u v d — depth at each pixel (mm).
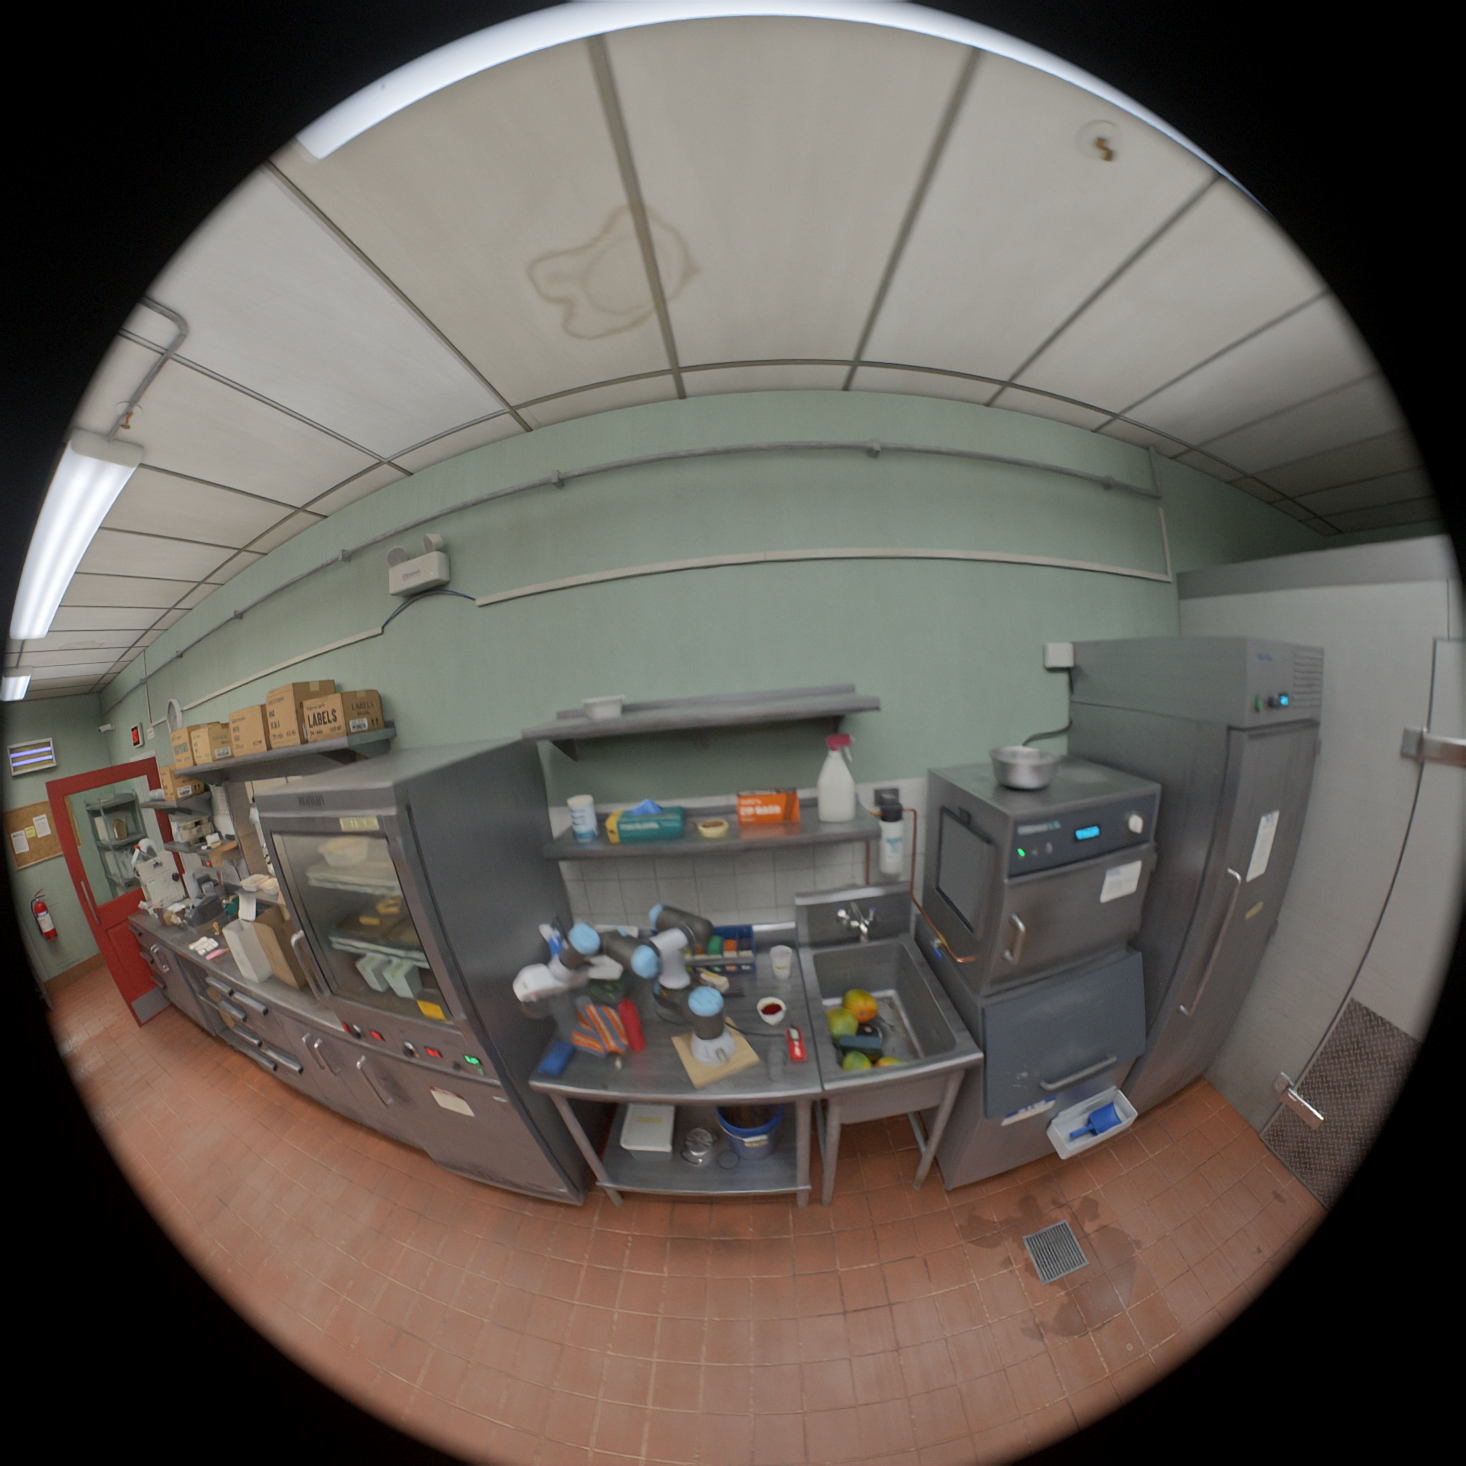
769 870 1524
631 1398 382
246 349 343
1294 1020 593
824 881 1531
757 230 539
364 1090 1002
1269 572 778
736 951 1439
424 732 1446
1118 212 266
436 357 718
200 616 1324
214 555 1012
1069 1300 448
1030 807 927
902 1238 881
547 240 480
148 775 1424
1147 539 1254
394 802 720
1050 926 946
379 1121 1046
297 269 261
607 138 277
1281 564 715
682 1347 564
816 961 1486
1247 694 605
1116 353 696
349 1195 792
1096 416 1063
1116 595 1311
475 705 1426
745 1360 523
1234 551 1219
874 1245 879
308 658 1388
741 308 802
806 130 287
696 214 486
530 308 669
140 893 1209
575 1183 1035
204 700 1406
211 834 1467
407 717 1436
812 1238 948
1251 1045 756
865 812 1341
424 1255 688
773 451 1260
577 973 893
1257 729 628
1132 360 694
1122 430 1093
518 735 1445
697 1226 1026
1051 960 969
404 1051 839
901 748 1439
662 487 1287
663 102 224
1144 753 1009
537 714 1430
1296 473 757
